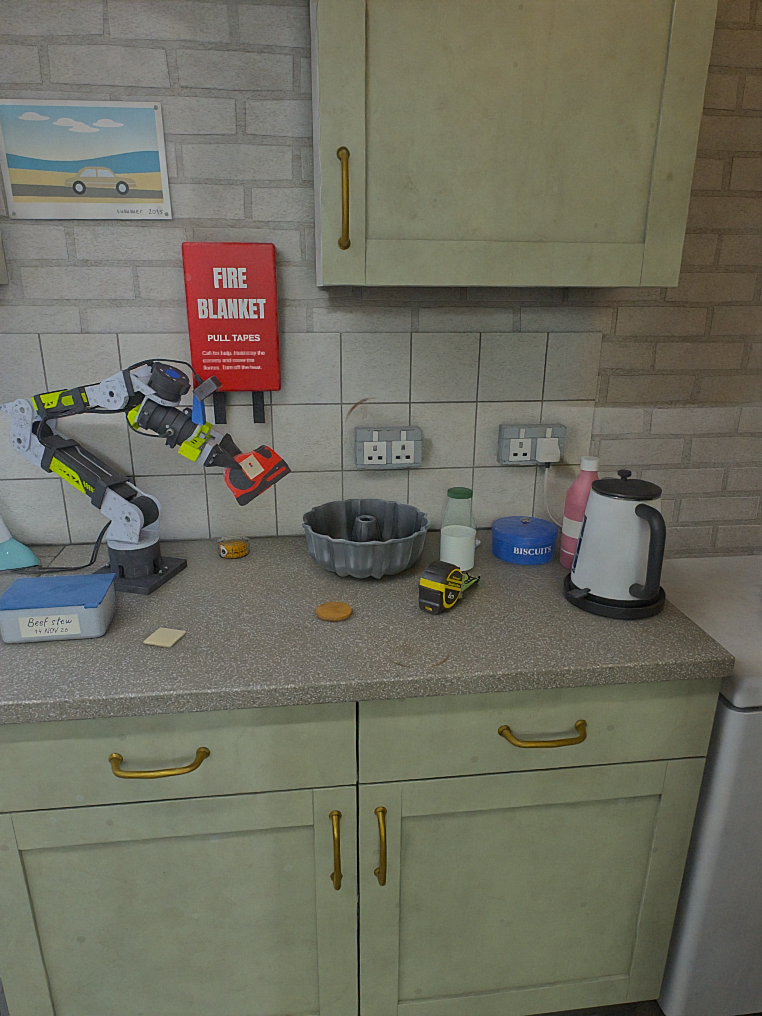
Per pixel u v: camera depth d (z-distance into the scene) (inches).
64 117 48.00
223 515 58.98
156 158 49.51
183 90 48.61
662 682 42.01
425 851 44.55
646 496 43.79
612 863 46.94
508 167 41.97
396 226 42.29
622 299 57.25
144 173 49.73
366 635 43.33
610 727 42.66
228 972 45.92
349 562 49.85
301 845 43.14
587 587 46.65
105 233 50.93
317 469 58.67
